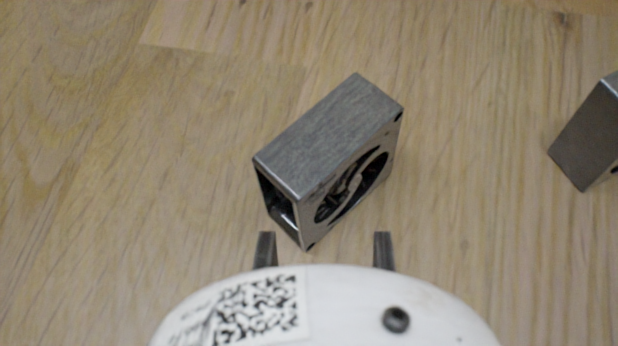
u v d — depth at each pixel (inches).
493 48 8.70
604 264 6.92
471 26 8.94
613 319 6.59
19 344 6.80
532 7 9.08
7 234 7.54
